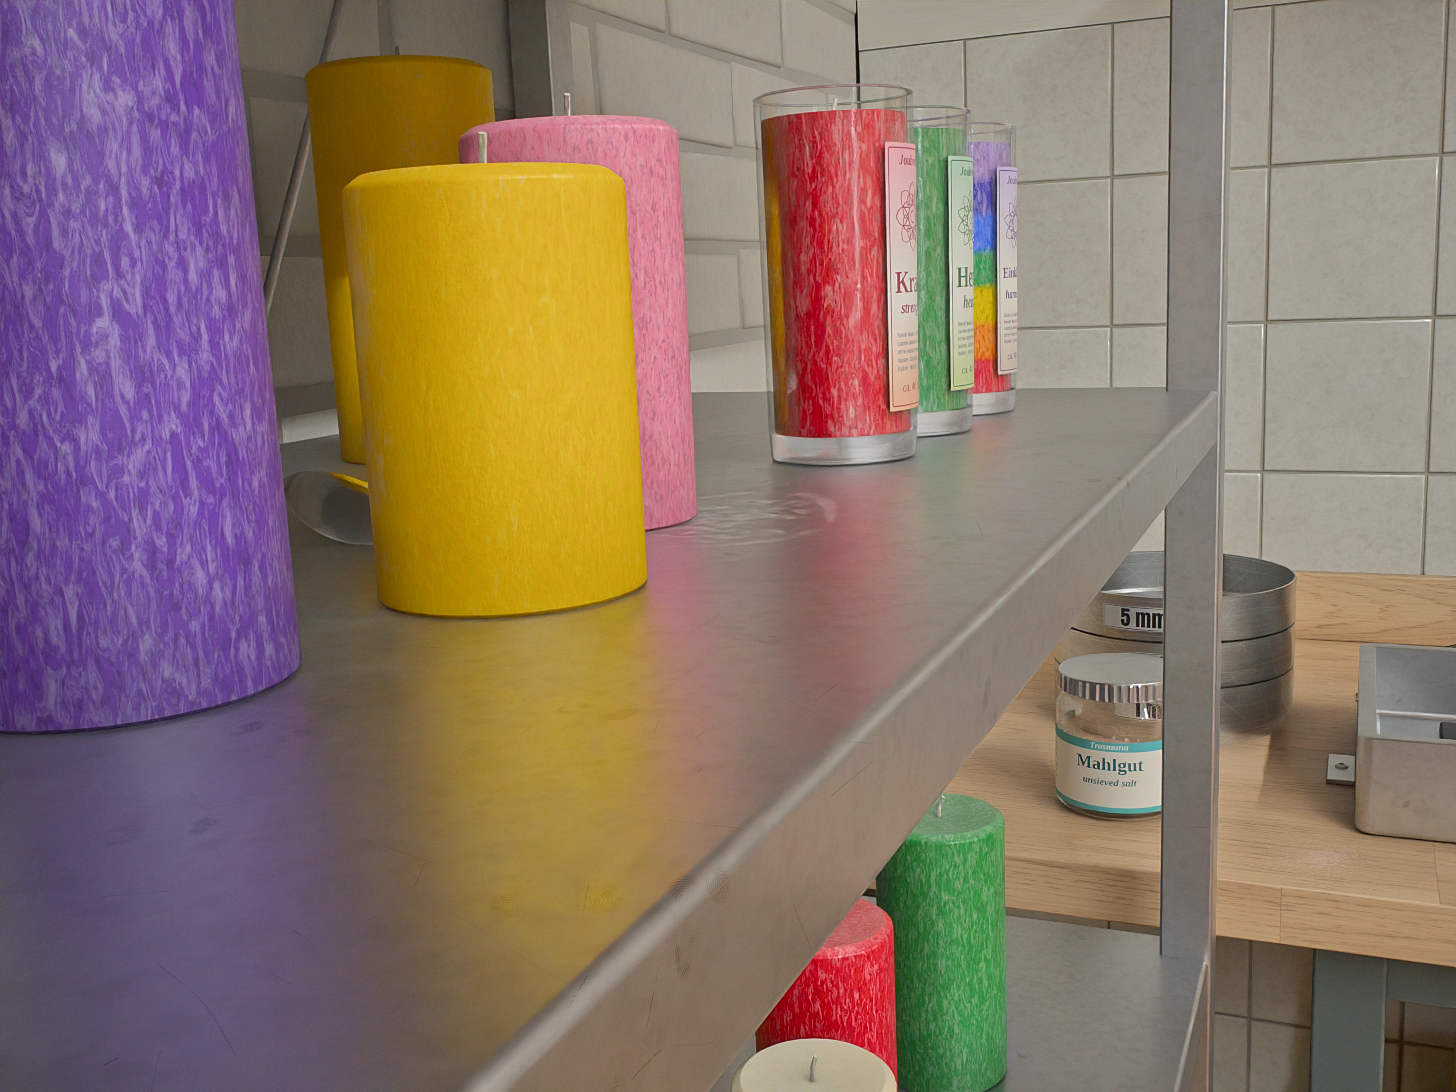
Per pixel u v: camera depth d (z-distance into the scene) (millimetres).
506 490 320
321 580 378
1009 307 714
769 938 200
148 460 249
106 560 248
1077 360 1538
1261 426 1479
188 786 222
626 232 339
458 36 886
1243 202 1444
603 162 405
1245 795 1064
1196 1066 872
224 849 196
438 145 604
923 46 1541
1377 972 935
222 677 263
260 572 270
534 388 318
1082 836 1002
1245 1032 1603
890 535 405
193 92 251
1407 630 1442
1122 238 1497
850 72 1555
